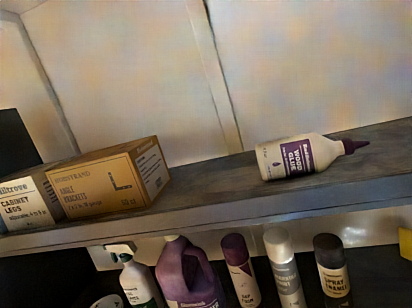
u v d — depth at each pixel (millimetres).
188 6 608
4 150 736
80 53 736
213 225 376
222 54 656
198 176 602
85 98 781
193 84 697
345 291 519
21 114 851
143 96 739
